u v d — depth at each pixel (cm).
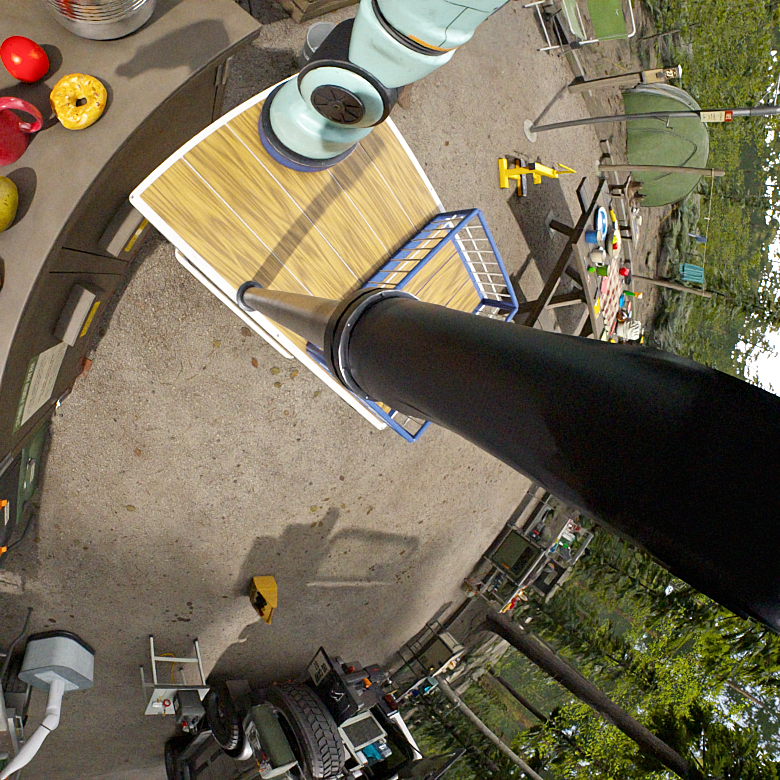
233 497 156.4
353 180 45.3
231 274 40.8
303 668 281.6
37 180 17.2
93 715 115.5
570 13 100.6
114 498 112.4
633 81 129.0
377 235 52.4
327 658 146.4
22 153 13.8
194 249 36.0
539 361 5.6
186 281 106.2
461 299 69.4
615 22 91.3
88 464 99.9
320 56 17.6
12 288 20.4
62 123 15.3
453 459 271.2
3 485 46.0
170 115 32.4
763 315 338.5
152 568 135.4
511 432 5.7
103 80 16.0
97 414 98.3
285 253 44.4
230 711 156.3
